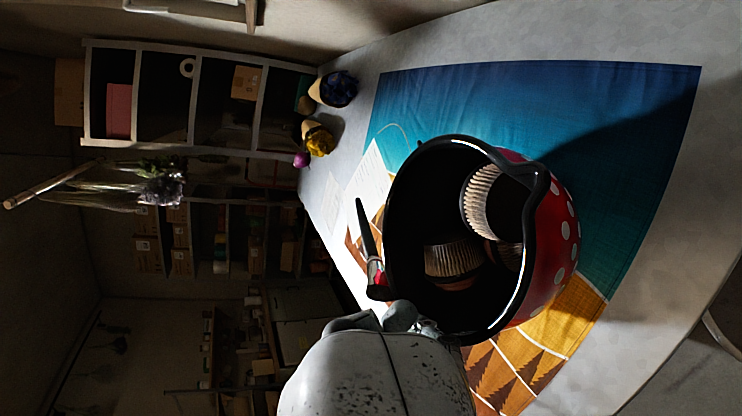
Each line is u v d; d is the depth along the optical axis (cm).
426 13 40.0
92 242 201.8
